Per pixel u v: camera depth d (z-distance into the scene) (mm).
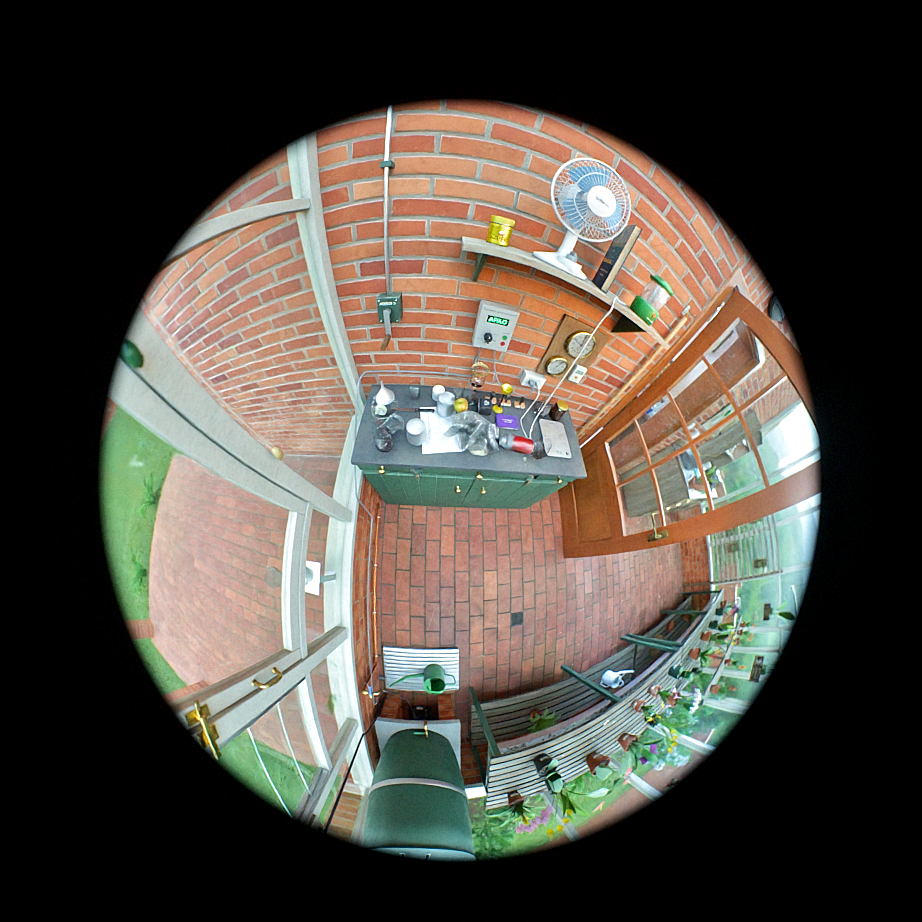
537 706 931
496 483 1092
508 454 915
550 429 996
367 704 705
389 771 296
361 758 380
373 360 818
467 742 821
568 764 329
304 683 329
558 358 756
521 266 433
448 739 648
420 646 1222
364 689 679
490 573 1516
